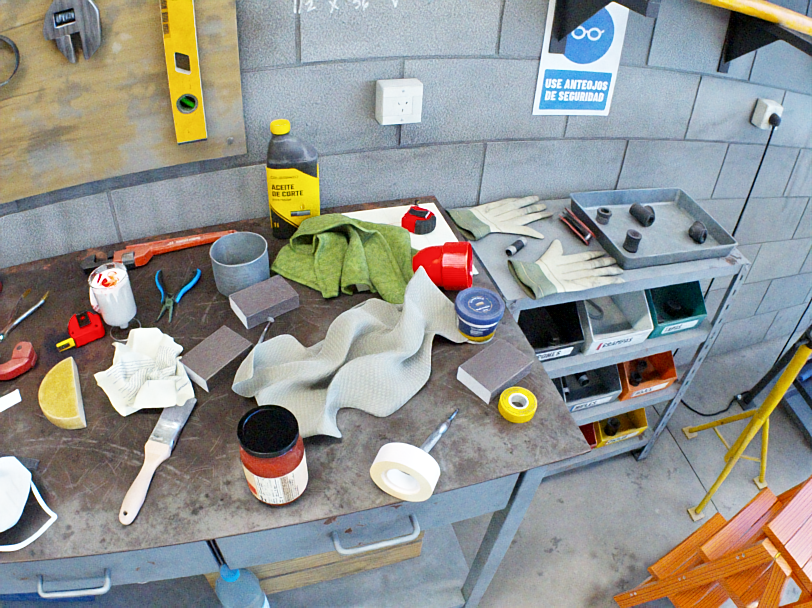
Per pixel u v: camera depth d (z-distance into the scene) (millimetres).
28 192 969
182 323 964
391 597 1303
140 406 799
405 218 1150
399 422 834
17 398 827
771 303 2055
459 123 1168
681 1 1041
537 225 1281
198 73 904
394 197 1260
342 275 1010
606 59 1123
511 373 870
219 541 767
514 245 1183
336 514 726
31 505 695
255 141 1078
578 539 1623
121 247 1118
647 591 1325
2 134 868
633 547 1595
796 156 1489
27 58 791
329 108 1072
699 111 1283
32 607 1186
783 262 1879
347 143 1137
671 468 1799
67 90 862
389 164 1197
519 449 805
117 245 1123
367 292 1032
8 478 691
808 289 2088
